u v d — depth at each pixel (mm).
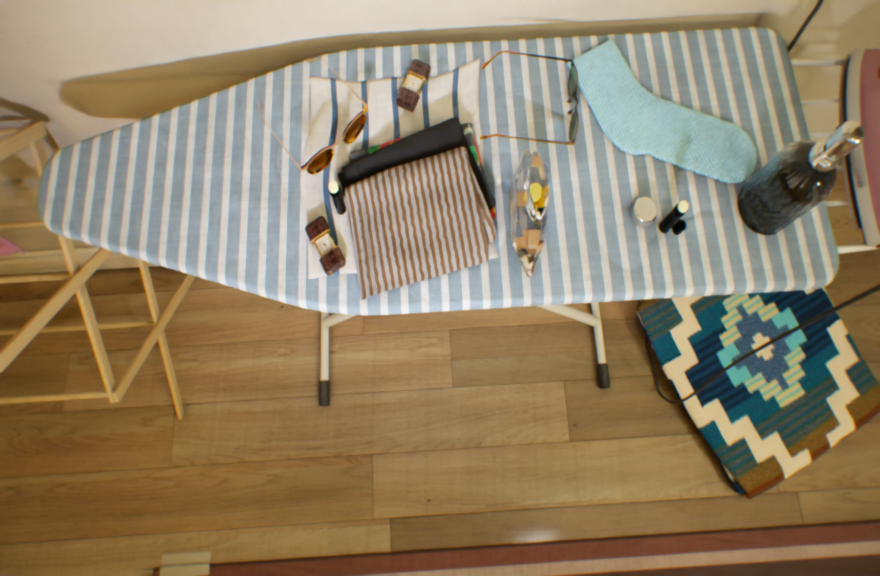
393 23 873
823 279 760
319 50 918
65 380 1598
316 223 764
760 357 1547
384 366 1609
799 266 764
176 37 873
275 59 931
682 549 1476
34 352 1619
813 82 1075
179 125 822
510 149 811
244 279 759
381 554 1473
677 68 848
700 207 787
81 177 800
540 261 766
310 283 758
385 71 846
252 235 776
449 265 756
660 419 1570
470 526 1496
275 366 1609
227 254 769
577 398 1585
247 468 1535
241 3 820
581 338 1630
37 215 1381
